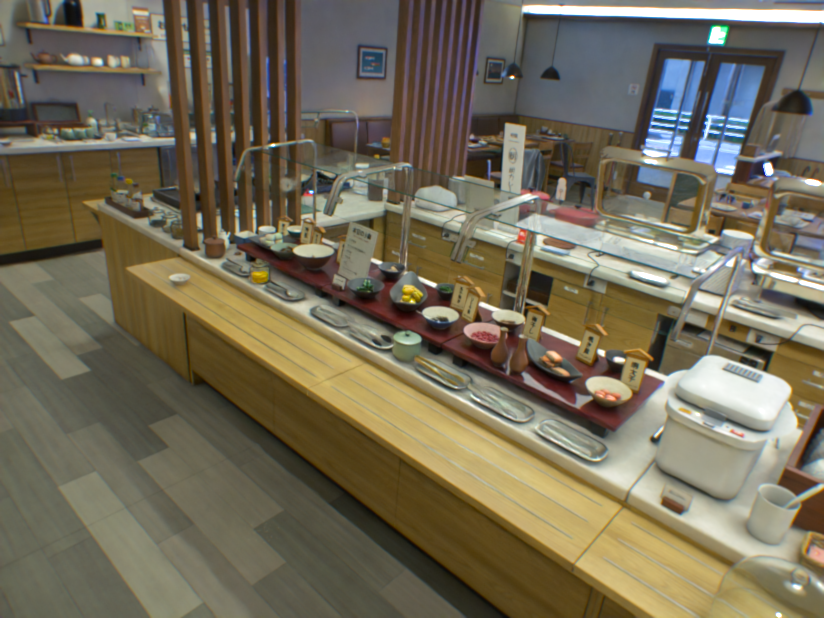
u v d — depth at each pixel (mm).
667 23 8021
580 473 1562
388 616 1979
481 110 9279
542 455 1635
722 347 2624
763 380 1525
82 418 2830
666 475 1544
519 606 1857
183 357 3164
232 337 2154
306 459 2659
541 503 1477
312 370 1984
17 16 4521
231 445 2737
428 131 3833
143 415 2892
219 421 2899
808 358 2415
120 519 2271
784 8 6621
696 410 1466
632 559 1333
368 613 1983
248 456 2675
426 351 2074
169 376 3238
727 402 1431
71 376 3157
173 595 1984
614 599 1255
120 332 3656
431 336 2021
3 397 2932
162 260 3030
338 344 2162
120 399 3000
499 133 9606
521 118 9907
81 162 4607
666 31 8055
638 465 1573
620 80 8640
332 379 1942
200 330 2934
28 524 2211
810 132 7245
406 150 3746
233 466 2604
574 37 8942
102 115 5200
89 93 5066
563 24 9006
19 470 2470
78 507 2309
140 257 3216
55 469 2494
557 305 3171
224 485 2490
